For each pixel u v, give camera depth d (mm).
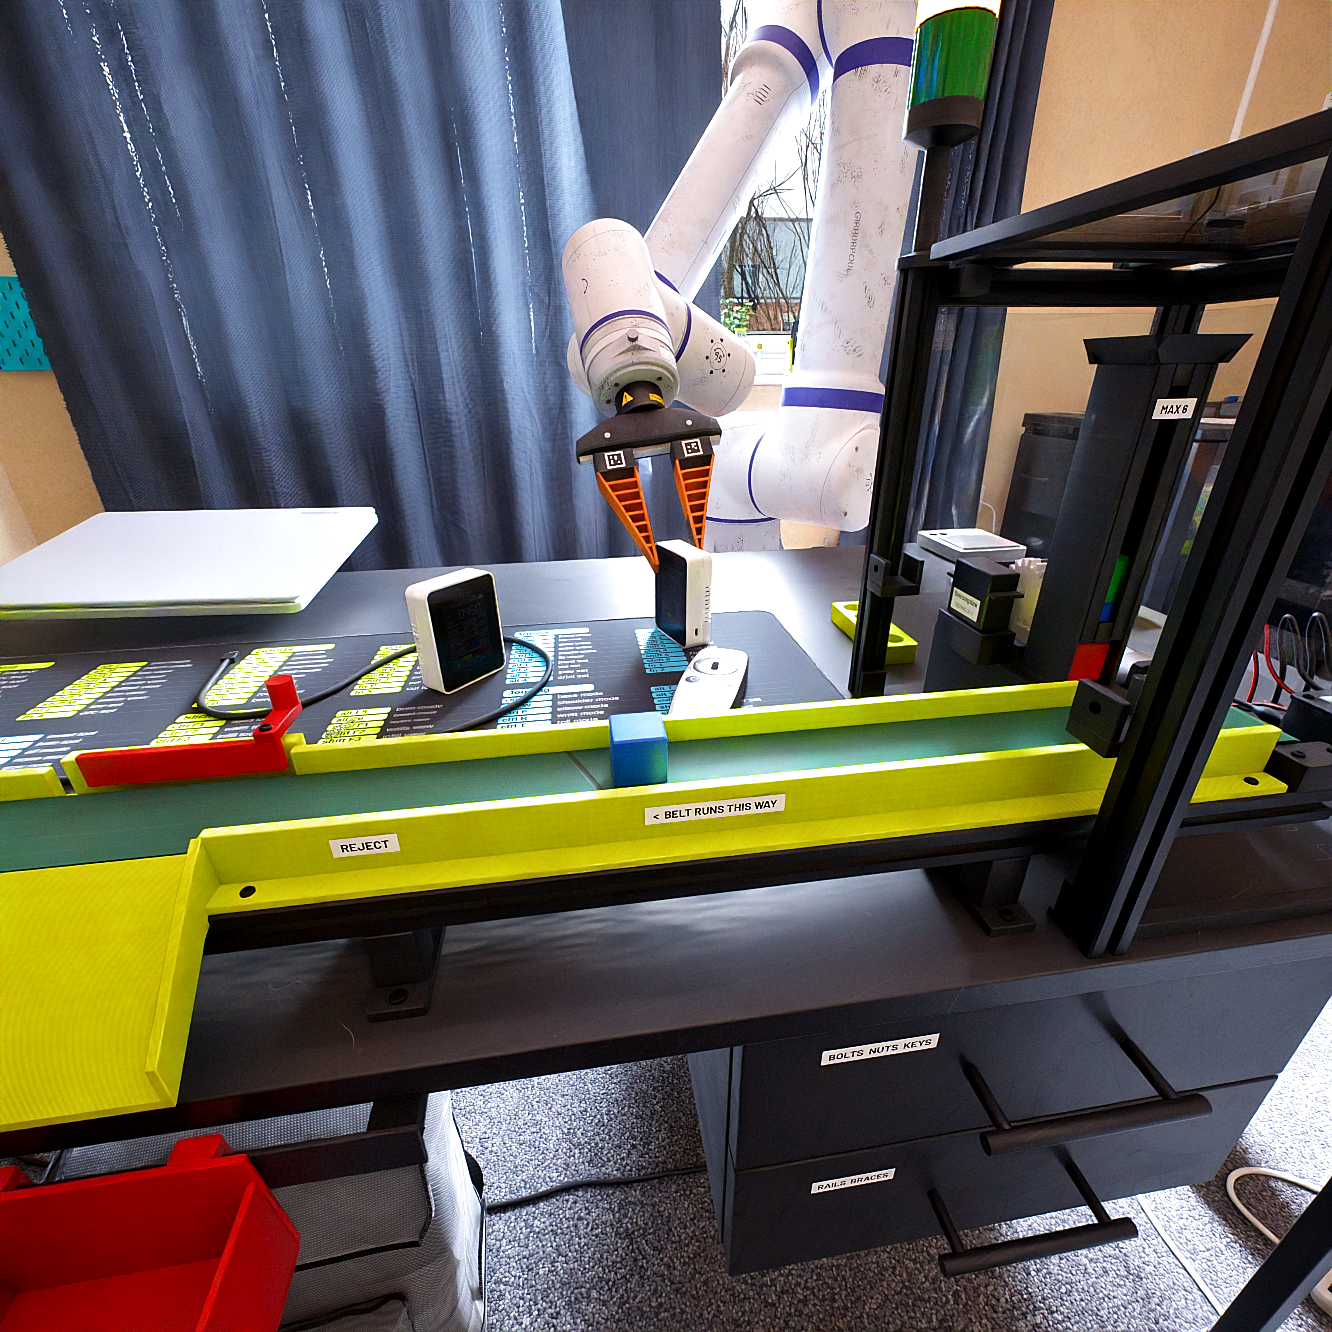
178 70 1290
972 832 283
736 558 895
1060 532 360
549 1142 895
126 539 737
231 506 1662
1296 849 348
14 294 1493
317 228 1443
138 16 1235
